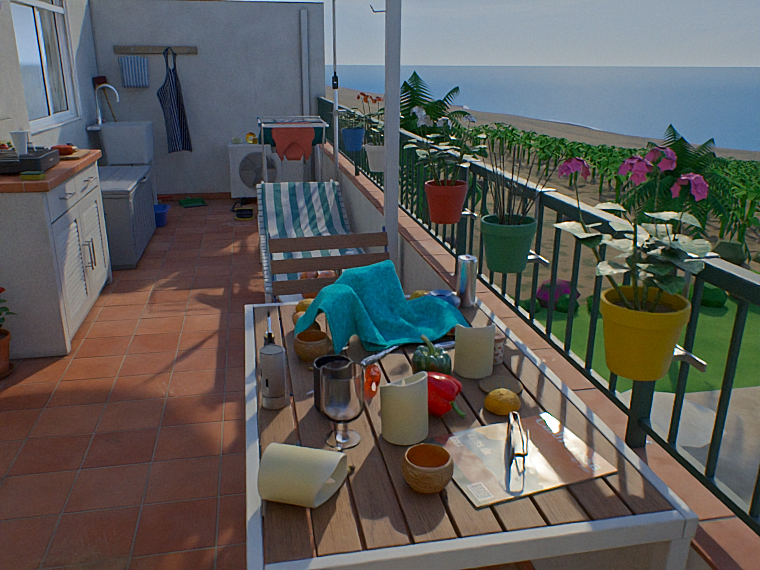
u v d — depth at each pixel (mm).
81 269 3667
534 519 1012
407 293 3126
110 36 6405
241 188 6783
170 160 6883
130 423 2674
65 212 3420
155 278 4486
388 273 1741
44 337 3243
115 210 4518
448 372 1393
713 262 1117
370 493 1072
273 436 1235
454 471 1124
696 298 1173
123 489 2260
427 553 943
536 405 1352
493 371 1502
